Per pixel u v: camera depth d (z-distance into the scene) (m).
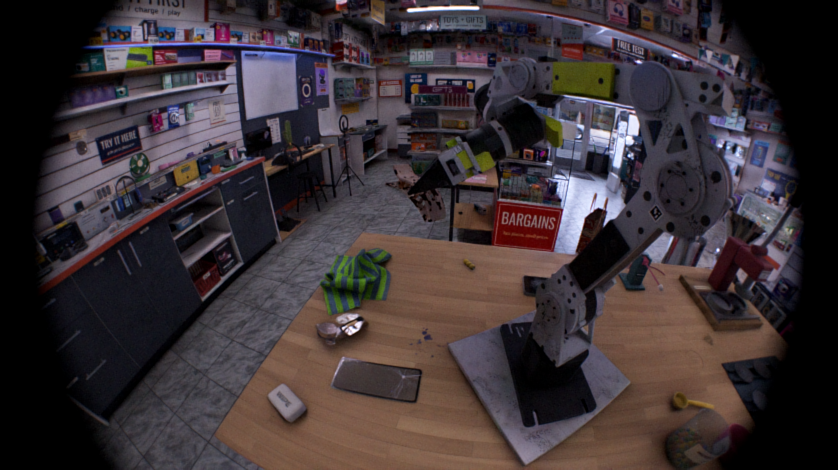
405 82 5.224
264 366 0.405
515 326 0.471
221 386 1.107
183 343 1.309
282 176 3.047
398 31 3.957
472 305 0.561
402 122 5.575
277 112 2.683
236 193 1.857
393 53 4.935
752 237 0.793
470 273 0.659
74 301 0.578
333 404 0.357
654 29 1.179
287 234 2.665
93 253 0.696
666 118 0.132
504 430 0.304
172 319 1.264
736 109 2.403
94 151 0.808
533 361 0.357
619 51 2.204
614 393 0.318
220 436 0.265
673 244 1.332
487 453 0.285
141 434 0.669
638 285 0.559
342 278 0.573
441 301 0.575
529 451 0.268
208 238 1.785
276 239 2.521
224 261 1.848
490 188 3.676
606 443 0.256
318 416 0.335
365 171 4.700
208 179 1.605
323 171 3.976
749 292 0.339
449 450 0.294
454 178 0.325
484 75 4.808
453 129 3.480
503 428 0.307
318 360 0.432
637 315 0.479
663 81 0.121
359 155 4.262
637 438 0.244
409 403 0.366
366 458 0.282
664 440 0.222
